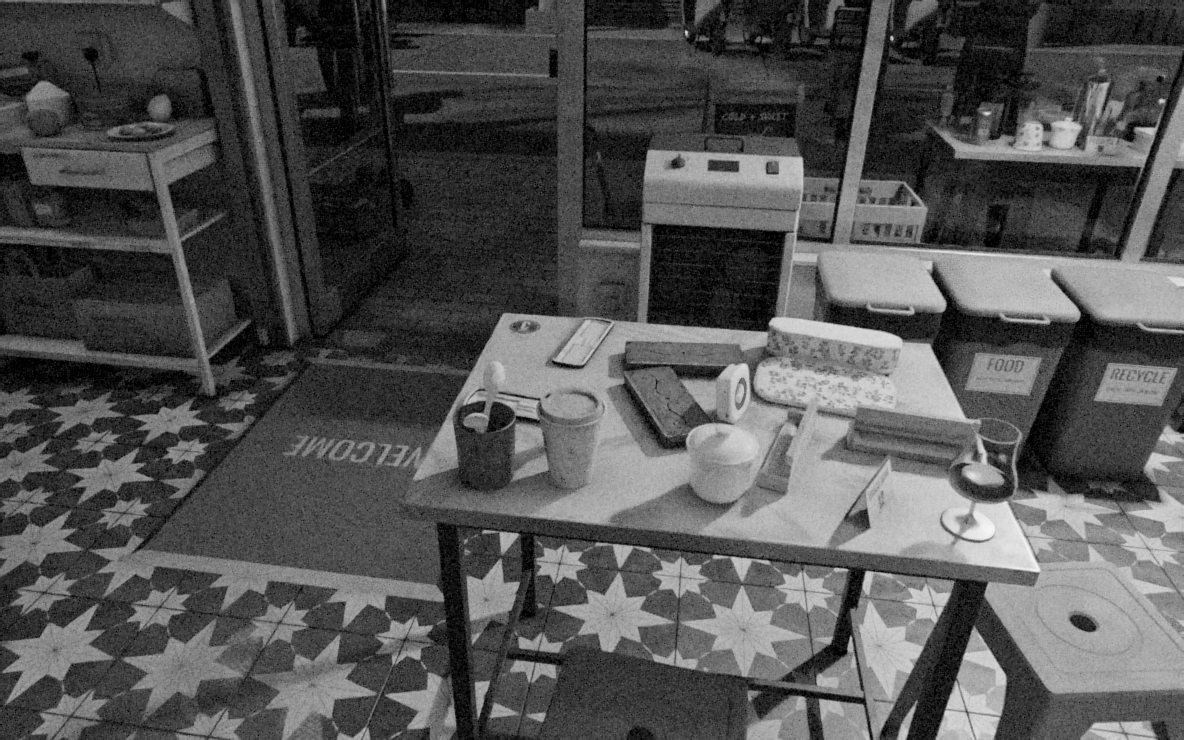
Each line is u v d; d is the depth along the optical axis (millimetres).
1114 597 1333
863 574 1683
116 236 2539
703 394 1327
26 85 2733
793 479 1127
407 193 4518
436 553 2069
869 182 3000
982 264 2383
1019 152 2750
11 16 2630
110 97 2490
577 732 1108
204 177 2793
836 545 1009
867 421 1204
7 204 2583
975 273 2321
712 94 3668
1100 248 3512
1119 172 2754
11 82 2628
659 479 1126
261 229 2833
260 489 2295
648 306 2403
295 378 2852
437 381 2833
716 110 3694
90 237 2530
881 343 1353
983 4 5126
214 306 2797
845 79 5573
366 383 2818
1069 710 1178
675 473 1139
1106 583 1361
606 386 1348
